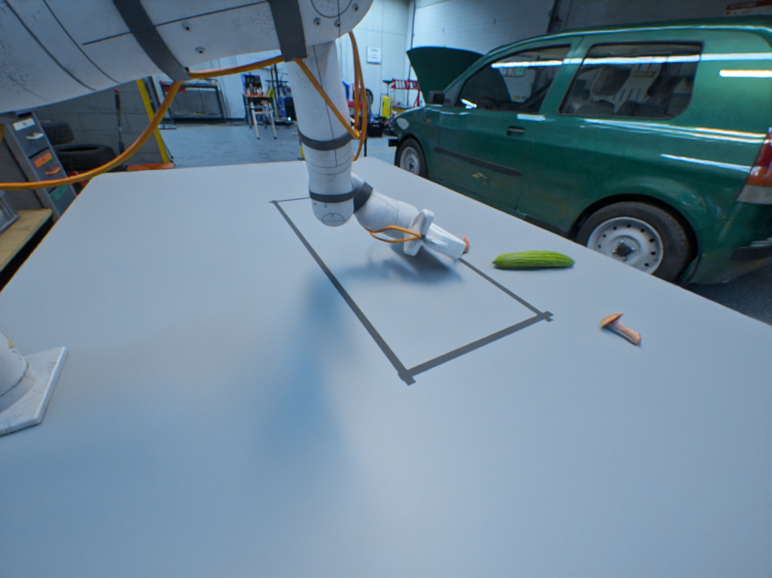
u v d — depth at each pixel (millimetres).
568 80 1986
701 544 270
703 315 559
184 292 549
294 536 262
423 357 442
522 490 301
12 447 313
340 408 367
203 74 262
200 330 469
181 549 252
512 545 264
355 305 538
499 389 401
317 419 354
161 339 450
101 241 698
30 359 395
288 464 311
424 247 744
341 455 321
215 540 258
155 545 253
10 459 304
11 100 216
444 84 3397
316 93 354
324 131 380
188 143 5725
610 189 1833
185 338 453
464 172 2870
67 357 414
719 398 404
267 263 647
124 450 316
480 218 928
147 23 205
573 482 309
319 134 382
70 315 484
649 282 650
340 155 415
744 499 302
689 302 593
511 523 277
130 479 294
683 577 251
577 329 510
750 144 1367
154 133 3838
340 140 393
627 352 469
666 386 417
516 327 507
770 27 1338
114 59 217
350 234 789
